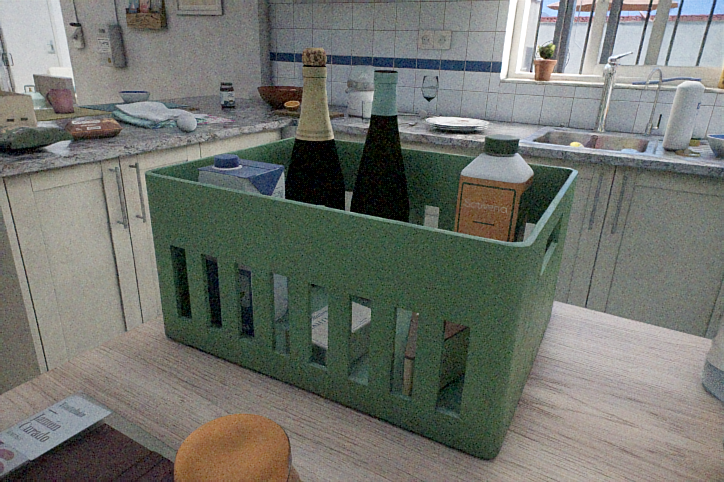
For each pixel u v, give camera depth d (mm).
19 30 8743
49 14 9090
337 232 437
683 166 1652
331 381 496
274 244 476
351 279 446
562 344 618
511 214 558
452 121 2284
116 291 1803
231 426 295
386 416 476
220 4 3122
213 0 3154
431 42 2537
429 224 2217
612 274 1897
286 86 2857
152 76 3632
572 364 580
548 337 632
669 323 1857
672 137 1824
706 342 634
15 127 1535
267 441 285
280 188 585
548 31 20500
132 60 3684
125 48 3683
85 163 1602
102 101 3993
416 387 449
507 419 454
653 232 1793
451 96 2580
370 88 2419
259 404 500
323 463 433
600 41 2299
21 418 476
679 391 541
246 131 2131
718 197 1669
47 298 1589
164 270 566
